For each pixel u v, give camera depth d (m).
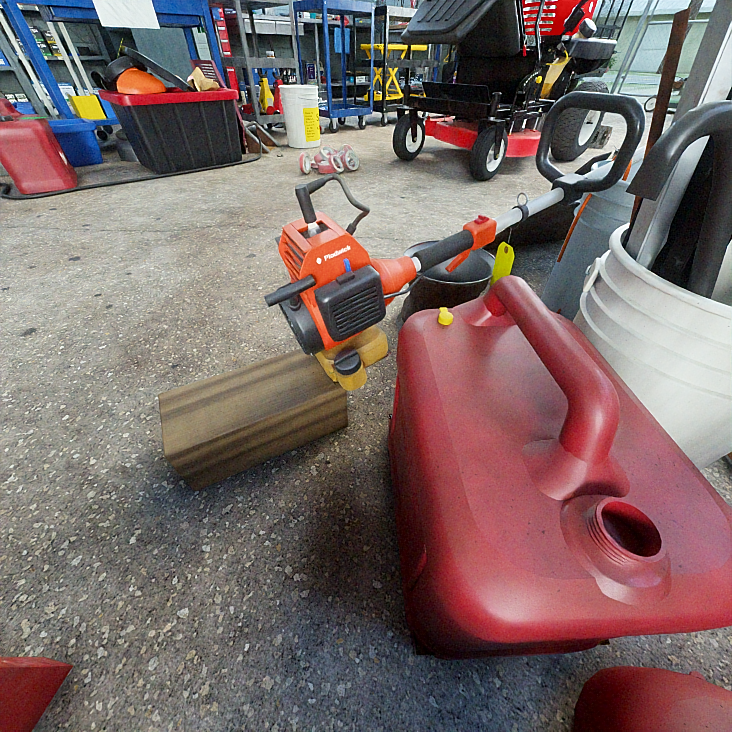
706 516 0.244
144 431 0.640
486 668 0.398
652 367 0.391
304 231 0.469
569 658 0.405
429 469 0.286
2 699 0.301
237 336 0.858
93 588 0.452
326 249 0.410
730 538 0.233
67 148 2.005
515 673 0.395
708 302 0.322
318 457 0.603
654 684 0.331
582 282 0.778
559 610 0.208
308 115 2.440
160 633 0.418
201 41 3.355
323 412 0.585
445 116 2.327
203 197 1.676
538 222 1.077
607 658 0.406
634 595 0.207
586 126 2.292
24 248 1.223
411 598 0.403
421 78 4.772
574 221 0.752
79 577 0.462
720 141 0.242
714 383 0.358
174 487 0.558
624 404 0.322
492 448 0.284
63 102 2.068
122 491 0.552
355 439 0.632
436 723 0.364
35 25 3.530
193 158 2.026
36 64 2.212
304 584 0.459
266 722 0.364
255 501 0.543
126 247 1.239
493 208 1.604
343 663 0.399
